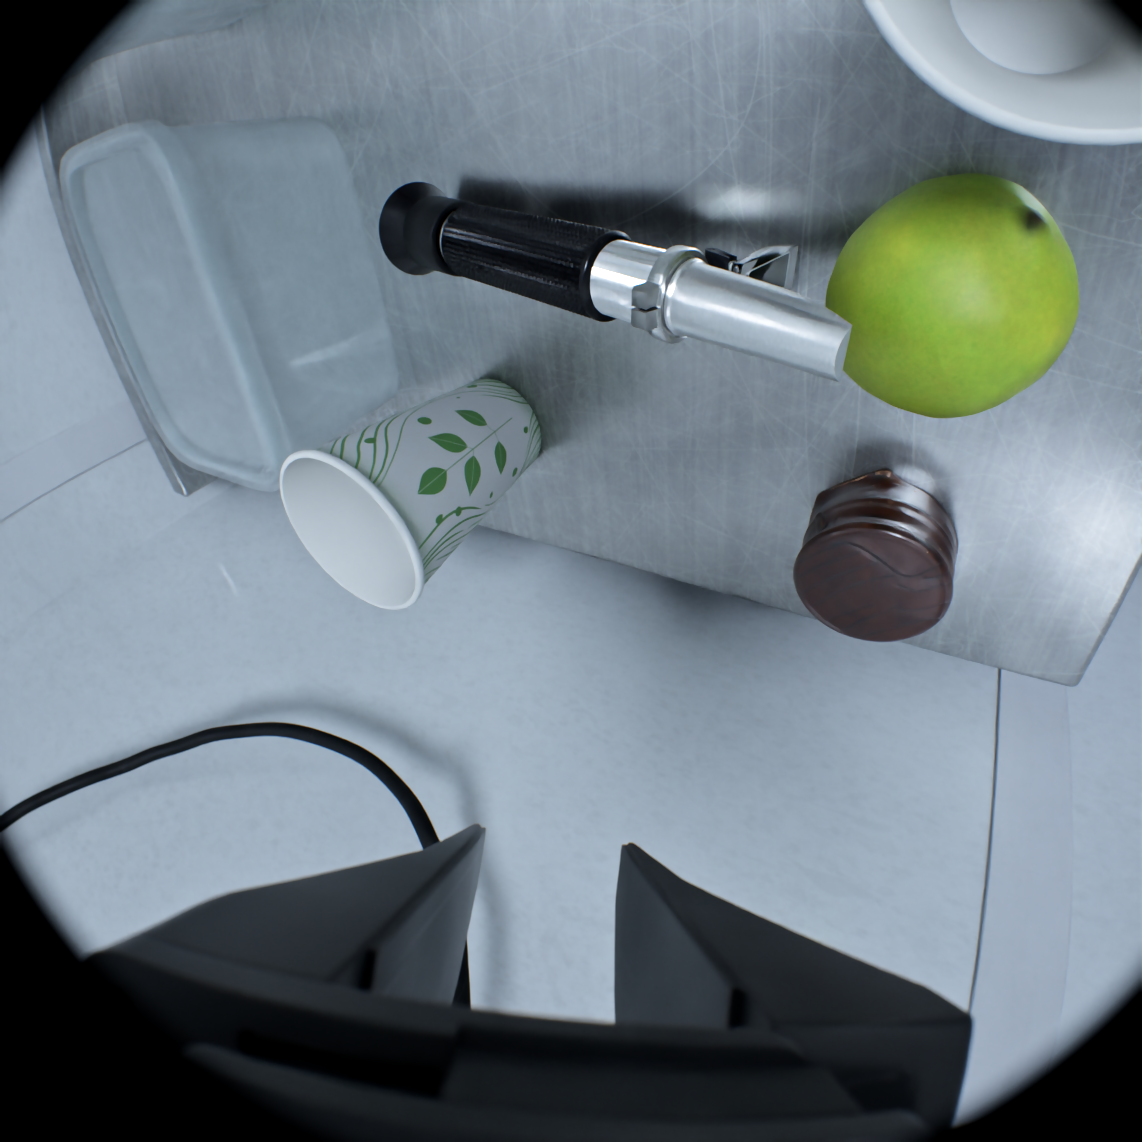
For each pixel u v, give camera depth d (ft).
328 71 0.857
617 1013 0.312
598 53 0.685
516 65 0.734
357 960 0.165
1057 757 0.851
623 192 0.766
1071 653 0.812
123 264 1.213
